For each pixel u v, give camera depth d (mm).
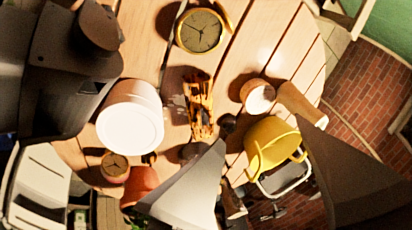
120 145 158
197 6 130
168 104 218
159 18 128
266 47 212
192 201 85
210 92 191
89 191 1247
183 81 174
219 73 217
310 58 260
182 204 79
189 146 296
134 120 145
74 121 55
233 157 414
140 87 157
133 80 160
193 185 89
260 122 332
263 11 165
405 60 630
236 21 166
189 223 78
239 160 442
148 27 130
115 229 999
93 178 250
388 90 889
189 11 119
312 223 1491
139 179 256
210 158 106
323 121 230
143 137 166
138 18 116
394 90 828
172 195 75
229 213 373
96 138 192
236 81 240
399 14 316
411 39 371
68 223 892
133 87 149
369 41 979
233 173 496
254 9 160
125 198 212
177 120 248
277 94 287
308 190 1644
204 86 178
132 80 159
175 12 131
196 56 184
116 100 124
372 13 572
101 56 51
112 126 135
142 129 158
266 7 162
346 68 1294
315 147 50
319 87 344
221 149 120
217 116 280
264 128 315
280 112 351
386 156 898
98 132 129
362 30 929
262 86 231
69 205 883
